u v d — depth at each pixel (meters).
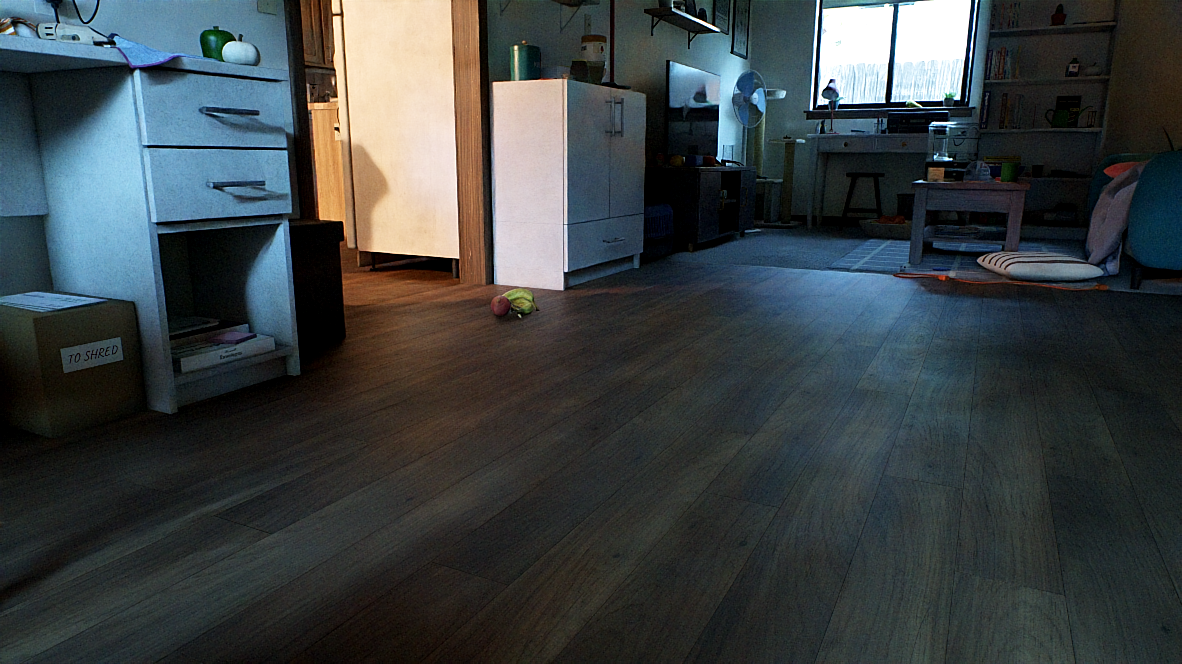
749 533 1.152
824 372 2.025
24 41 1.322
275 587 1.001
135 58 1.480
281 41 2.320
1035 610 0.958
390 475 1.355
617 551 1.097
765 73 6.513
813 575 1.036
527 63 3.189
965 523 1.187
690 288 3.329
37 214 1.716
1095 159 5.430
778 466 1.404
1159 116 5.349
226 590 0.993
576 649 0.878
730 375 1.993
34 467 1.382
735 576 1.033
